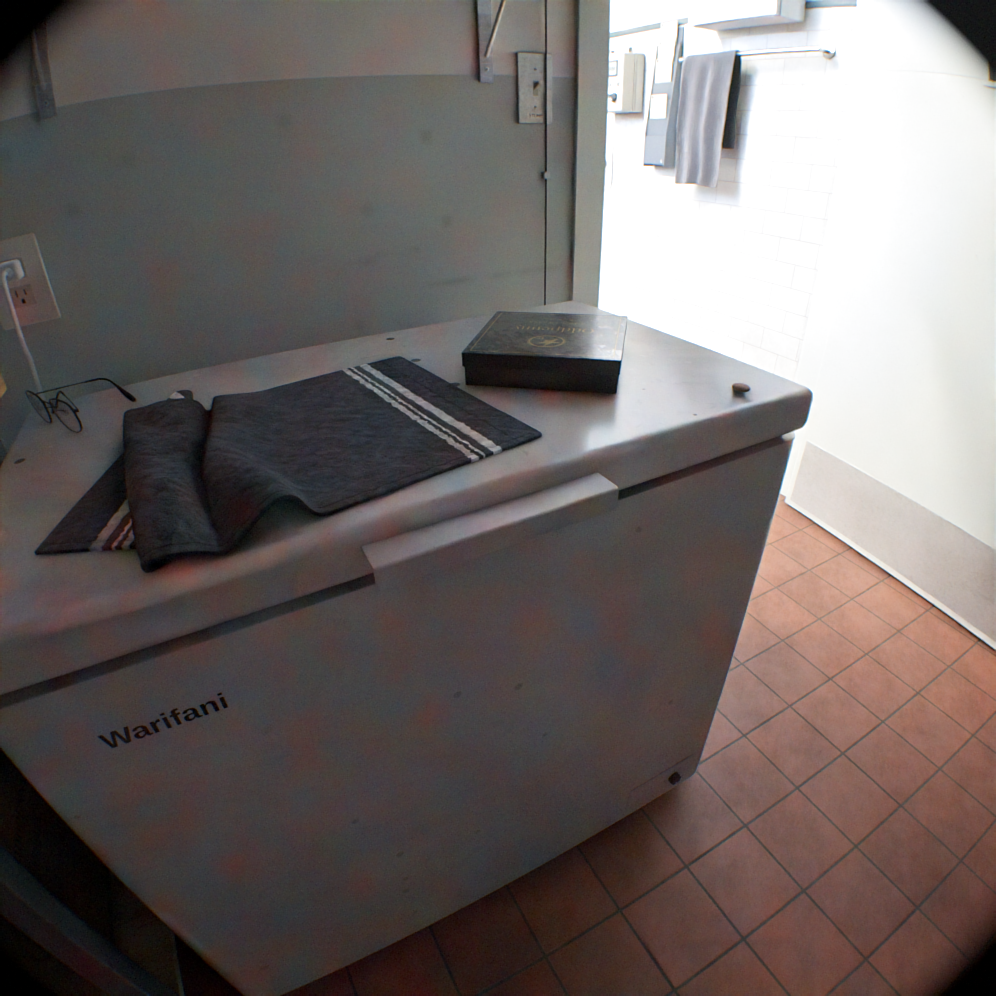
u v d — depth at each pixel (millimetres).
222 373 785
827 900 924
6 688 381
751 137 1758
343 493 497
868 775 1122
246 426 604
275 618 470
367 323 1011
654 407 638
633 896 963
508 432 587
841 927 882
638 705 846
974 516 1355
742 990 820
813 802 1085
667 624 771
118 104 690
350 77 810
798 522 1887
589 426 603
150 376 883
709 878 980
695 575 745
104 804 475
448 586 545
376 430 603
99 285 788
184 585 416
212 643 453
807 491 1868
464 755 695
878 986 787
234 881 611
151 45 672
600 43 938
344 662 529
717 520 708
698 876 985
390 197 926
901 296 1402
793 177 1677
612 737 857
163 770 489
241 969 713
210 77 727
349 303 979
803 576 1660
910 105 1216
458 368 764
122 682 429
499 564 564
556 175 1039
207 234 827
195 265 839
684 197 2090
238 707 496
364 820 665
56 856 717
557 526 521
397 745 625
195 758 500
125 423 617
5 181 665
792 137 1632
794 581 1643
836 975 817
